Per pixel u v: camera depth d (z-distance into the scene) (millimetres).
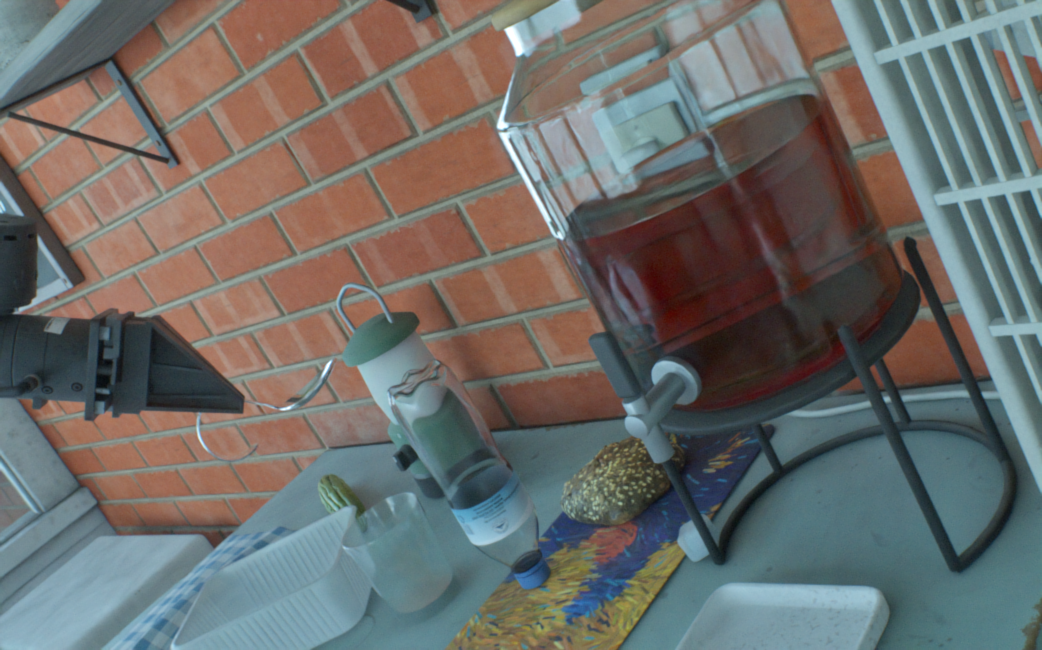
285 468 1665
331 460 1482
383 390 1133
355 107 1104
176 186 1405
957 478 738
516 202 1039
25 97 1244
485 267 1118
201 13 1173
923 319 839
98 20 1032
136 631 1278
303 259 1321
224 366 1601
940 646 610
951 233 545
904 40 507
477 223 1089
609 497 904
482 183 1052
